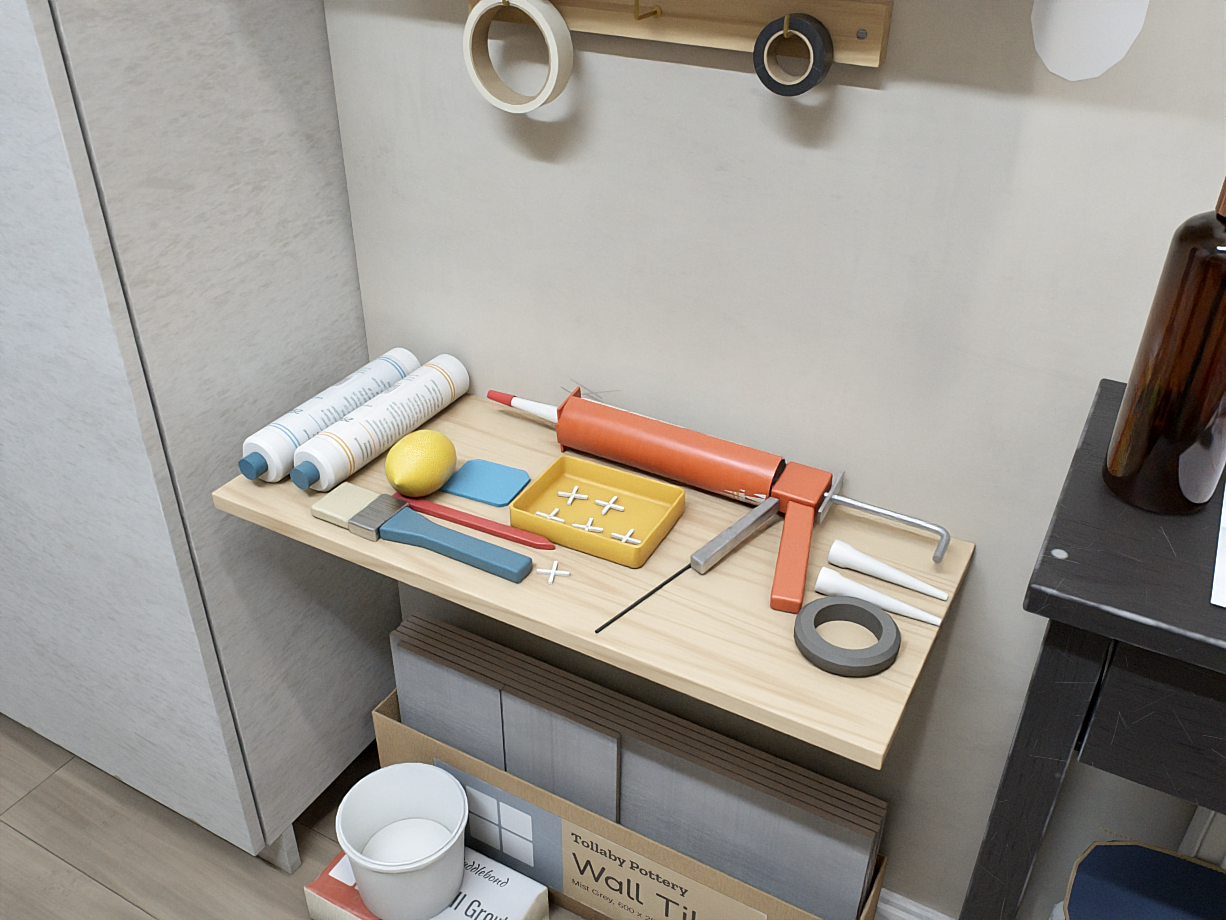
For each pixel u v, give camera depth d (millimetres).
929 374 880
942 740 1058
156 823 1411
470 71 904
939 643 1004
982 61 749
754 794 1096
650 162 914
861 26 760
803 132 836
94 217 854
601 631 833
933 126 786
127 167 866
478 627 1341
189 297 957
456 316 1109
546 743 1213
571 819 1210
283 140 1005
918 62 770
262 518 968
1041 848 1061
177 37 874
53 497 1092
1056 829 1040
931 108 780
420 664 1262
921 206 818
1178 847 980
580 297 1019
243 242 995
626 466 1033
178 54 879
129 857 1366
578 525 939
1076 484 672
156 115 876
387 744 1331
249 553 1117
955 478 913
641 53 871
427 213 1063
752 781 1099
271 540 1142
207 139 928
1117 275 772
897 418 914
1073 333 807
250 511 972
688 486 1005
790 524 908
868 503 969
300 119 1017
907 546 929
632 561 893
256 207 998
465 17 936
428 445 959
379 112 1032
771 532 945
